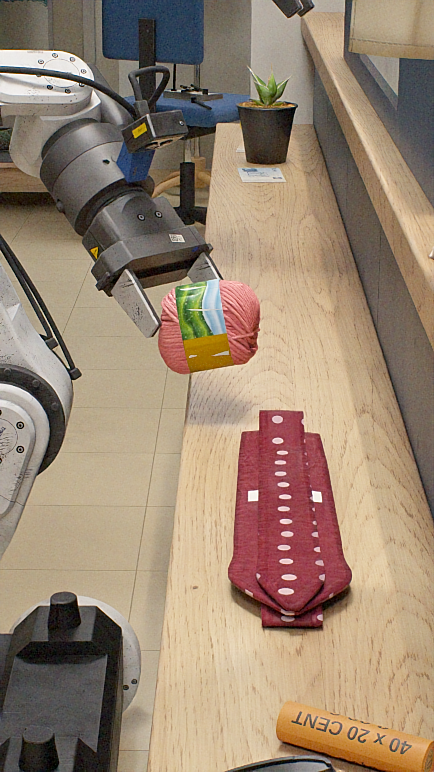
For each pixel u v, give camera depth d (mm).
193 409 1424
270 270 1944
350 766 847
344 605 1037
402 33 922
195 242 1426
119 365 3922
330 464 1291
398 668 954
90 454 3305
